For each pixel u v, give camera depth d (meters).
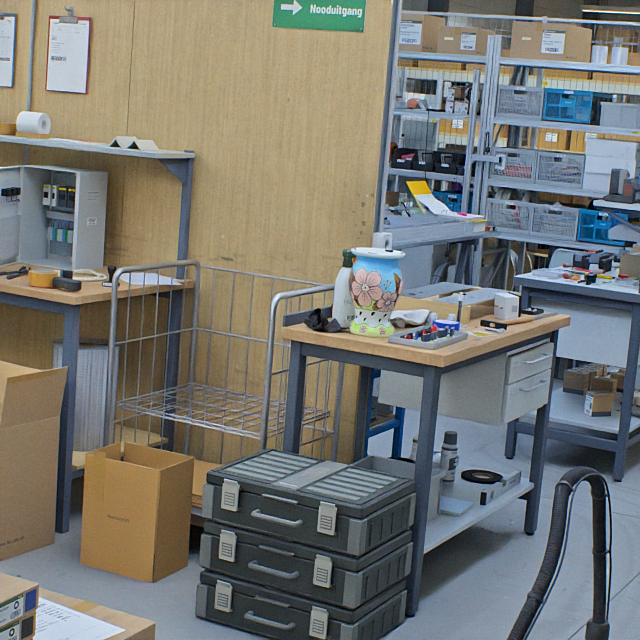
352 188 5.146
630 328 6.345
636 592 4.918
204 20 5.390
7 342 6.070
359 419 5.276
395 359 4.436
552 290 6.461
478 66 12.589
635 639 4.469
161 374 5.672
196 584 4.657
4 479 4.672
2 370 5.029
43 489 4.850
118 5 5.586
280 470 4.340
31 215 5.659
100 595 4.484
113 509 4.668
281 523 4.120
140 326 5.699
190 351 5.487
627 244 9.586
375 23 5.028
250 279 5.410
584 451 6.935
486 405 5.014
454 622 4.500
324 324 4.555
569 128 9.606
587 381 7.106
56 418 4.852
